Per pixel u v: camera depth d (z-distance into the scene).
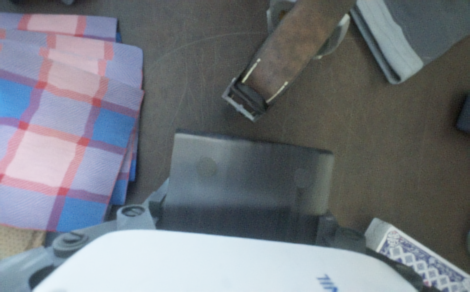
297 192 0.111
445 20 0.151
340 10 0.089
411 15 0.156
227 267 0.062
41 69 0.133
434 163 0.189
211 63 0.159
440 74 0.185
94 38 0.142
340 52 0.172
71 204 0.130
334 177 0.176
